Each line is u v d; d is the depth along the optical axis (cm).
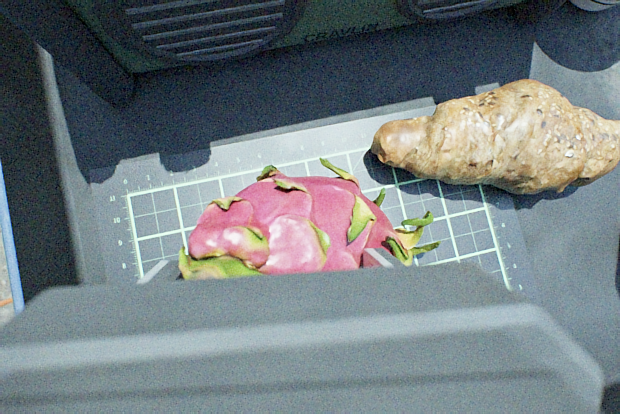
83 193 21.9
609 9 27.0
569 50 26.3
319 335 6.2
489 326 6.5
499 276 23.4
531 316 6.6
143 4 16.1
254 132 23.4
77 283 20.9
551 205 24.7
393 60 24.9
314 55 24.4
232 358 5.8
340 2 19.6
